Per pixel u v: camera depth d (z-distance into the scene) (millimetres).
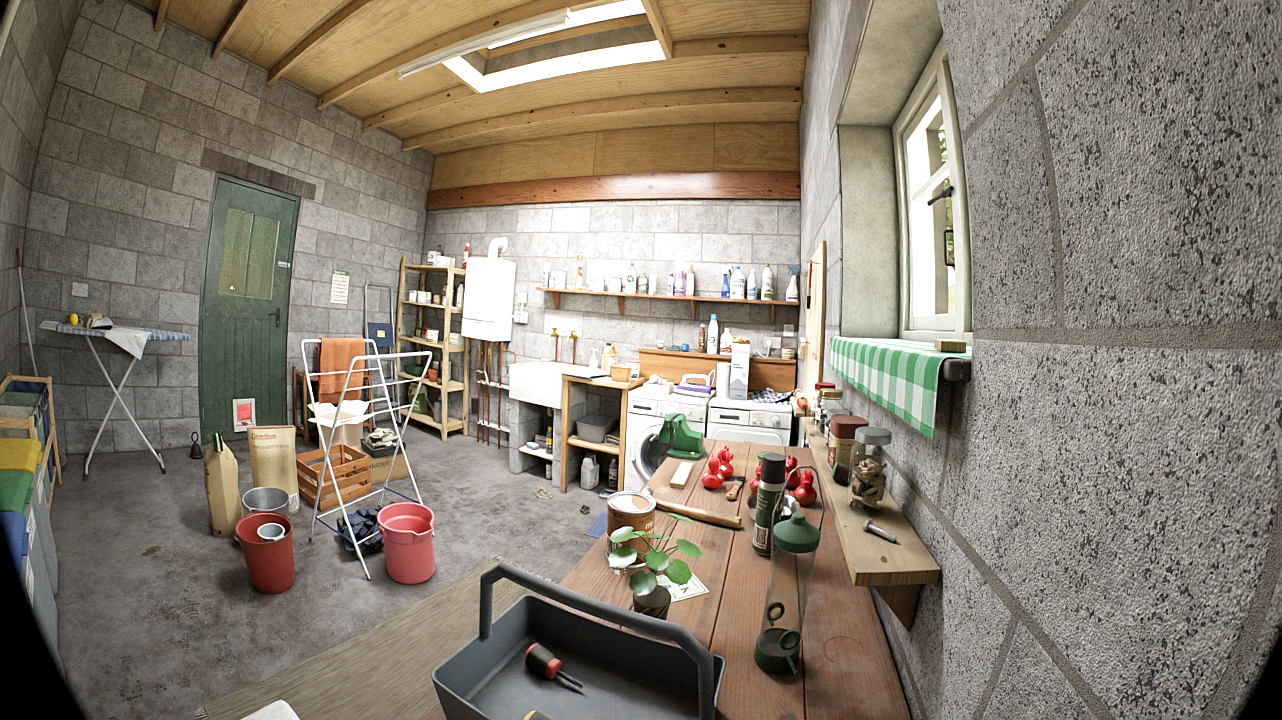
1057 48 202
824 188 1795
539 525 2408
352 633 1026
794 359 3062
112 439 871
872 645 456
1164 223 111
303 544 1401
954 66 412
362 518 1673
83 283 748
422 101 3114
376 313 3751
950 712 233
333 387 1789
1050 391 229
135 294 1207
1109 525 128
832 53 1390
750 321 3281
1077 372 196
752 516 935
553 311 3804
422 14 2069
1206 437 65
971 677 226
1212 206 72
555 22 2007
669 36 2363
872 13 825
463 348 3998
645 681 418
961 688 234
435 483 2675
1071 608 137
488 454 3534
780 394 2856
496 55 2885
